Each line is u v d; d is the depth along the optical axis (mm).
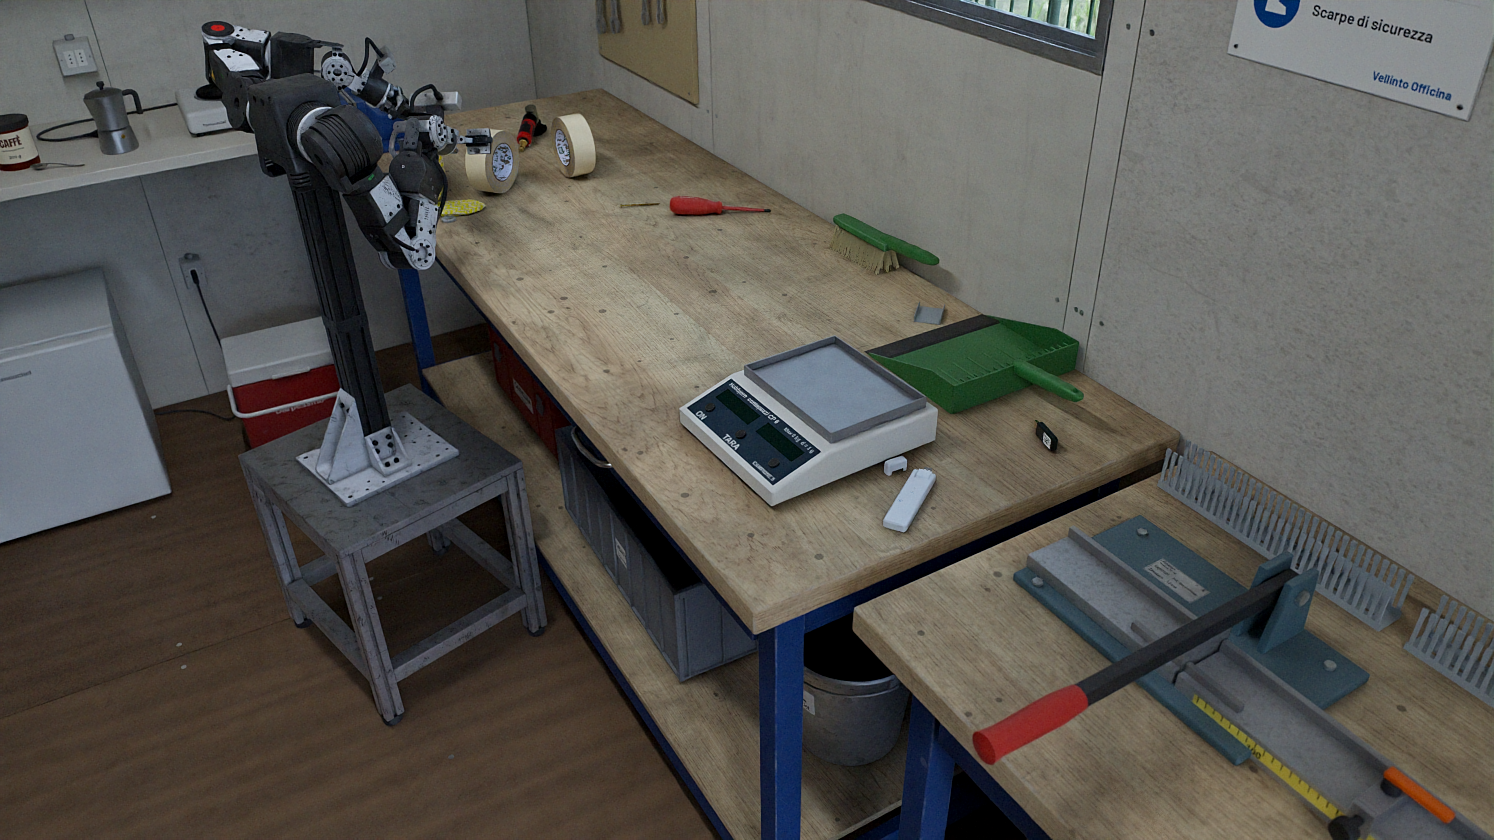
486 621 2325
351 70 2082
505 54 3353
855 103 1986
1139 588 1206
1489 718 1082
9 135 2455
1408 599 1231
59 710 2280
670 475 1452
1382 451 1269
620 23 2726
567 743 2204
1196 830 980
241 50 2028
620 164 2461
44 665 2391
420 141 1897
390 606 2549
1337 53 1175
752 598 1248
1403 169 1152
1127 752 1056
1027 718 976
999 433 1528
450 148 1994
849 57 1961
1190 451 1529
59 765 2157
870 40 1894
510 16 3306
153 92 2904
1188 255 1435
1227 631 1120
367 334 2075
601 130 2666
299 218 1947
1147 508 1380
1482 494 1177
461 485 2153
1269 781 1023
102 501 2807
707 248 2067
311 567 2458
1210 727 1065
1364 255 1219
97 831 2026
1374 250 1207
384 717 2229
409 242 1869
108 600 2571
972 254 1822
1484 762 1036
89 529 2801
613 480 2462
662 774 2137
